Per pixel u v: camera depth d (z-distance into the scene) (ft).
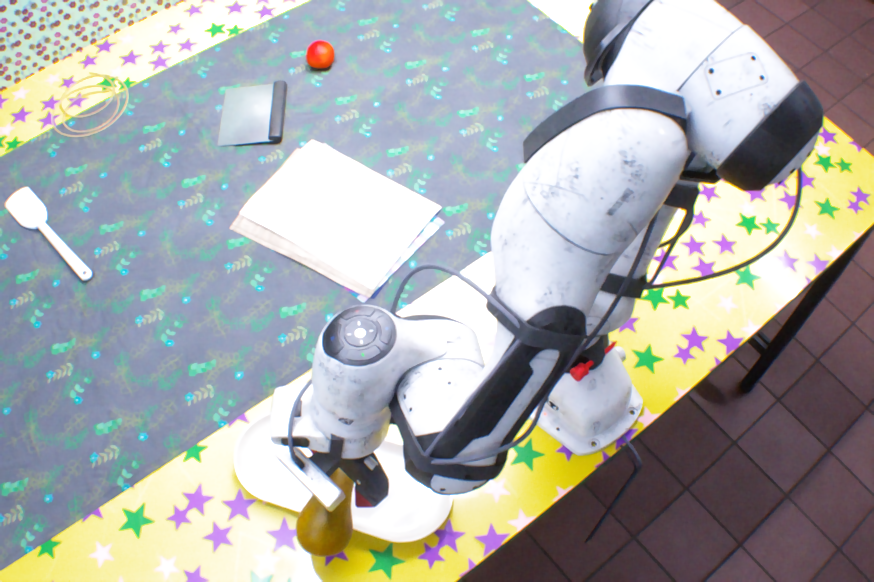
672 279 4.365
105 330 4.068
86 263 4.287
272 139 4.748
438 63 5.211
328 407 2.628
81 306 4.139
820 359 7.446
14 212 4.433
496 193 4.638
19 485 3.591
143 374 3.943
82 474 3.644
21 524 3.489
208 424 3.816
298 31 5.348
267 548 3.510
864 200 4.738
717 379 7.302
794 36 10.045
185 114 4.904
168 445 3.748
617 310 2.860
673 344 4.146
